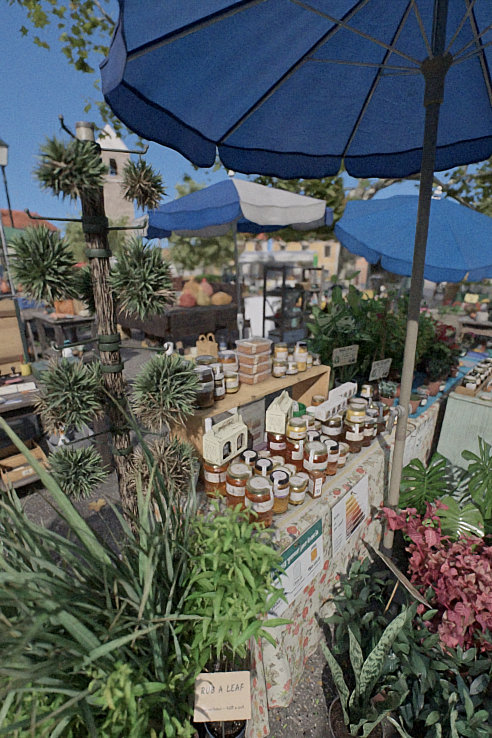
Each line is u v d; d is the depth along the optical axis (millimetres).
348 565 1323
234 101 1321
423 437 1893
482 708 1020
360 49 1221
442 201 2945
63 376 829
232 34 1007
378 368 1956
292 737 1119
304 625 1131
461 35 1163
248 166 1721
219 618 797
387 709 909
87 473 975
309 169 1834
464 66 1276
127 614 747
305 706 1203
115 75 814
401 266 2747
